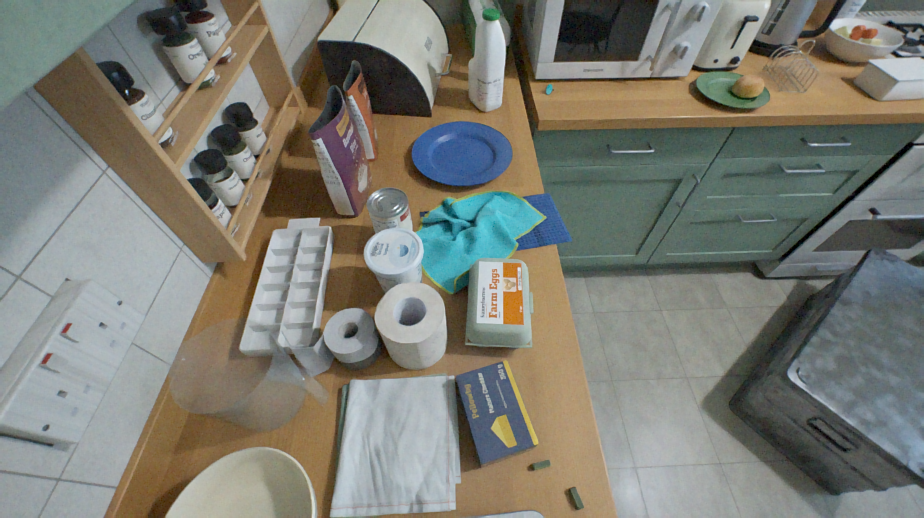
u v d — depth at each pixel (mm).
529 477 513
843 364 1190
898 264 1427
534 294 686
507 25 1123
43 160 382
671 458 1339
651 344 1598
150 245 511
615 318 1670
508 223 782
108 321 418
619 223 1450
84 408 389
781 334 1616
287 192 841
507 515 472
